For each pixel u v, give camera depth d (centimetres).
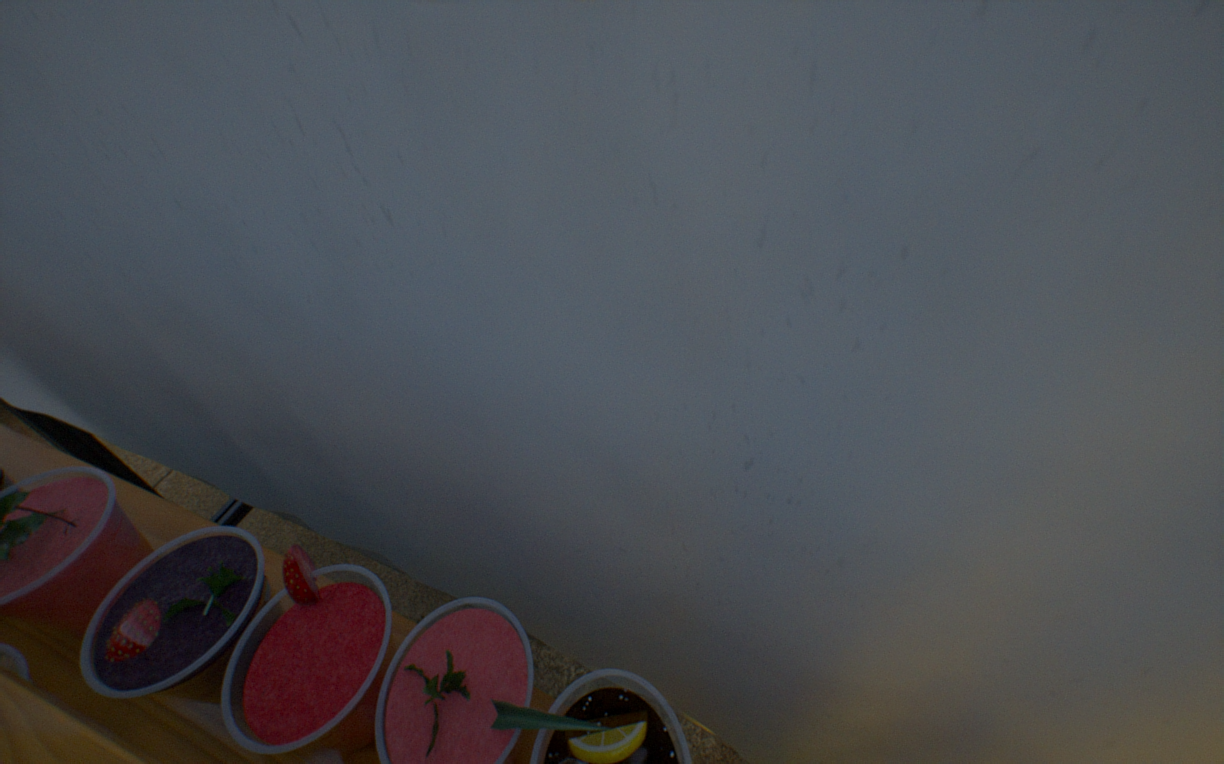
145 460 170.6
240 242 30.7
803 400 21.0
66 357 57.8
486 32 16.6
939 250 15.2
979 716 29.8
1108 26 11.4
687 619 39.2
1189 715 22.7
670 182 17.5
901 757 37.2
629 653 47.4
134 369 51.9
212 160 27.3
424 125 19.8
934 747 34.1
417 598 140.9
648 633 43.3
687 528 31.2
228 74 23.2
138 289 40.3
